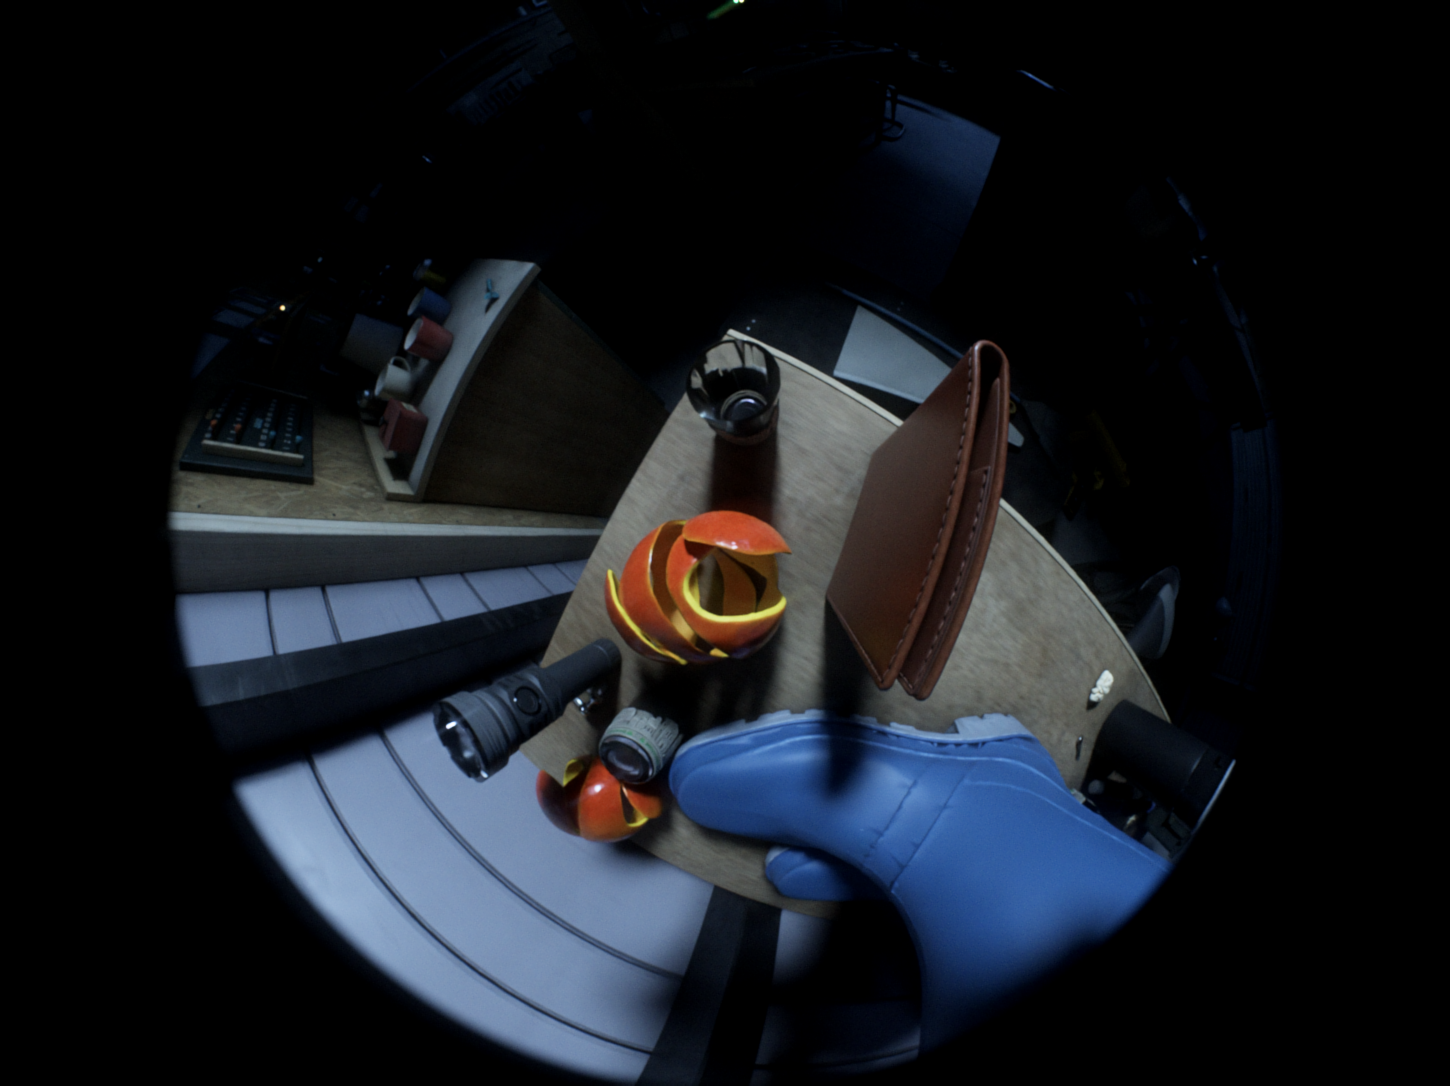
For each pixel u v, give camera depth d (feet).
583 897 0.567
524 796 0.860
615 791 0.551
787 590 0.670
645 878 0.781
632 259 4.490
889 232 3.658
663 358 4.275
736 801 0.510
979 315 2.816
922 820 0.327
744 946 0.428
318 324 1.689
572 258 4.788
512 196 5.781
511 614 1.455
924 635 0.247
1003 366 0.206
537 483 2.710
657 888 0.752
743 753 0.550
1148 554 2.485
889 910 0.537
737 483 0.696
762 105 1.566
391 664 0.674
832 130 2.661
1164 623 0.780
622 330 4.432
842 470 0.656
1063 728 0.488
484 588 1.883
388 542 1.143
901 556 0.296
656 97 1.617
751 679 0.678
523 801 0.835
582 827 0.478
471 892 0.326
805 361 2.871
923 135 3.323
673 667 0.712
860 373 2.758
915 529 0.280
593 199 4.866
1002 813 0.245
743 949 0.415
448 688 1.027
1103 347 2.730
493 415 1.875
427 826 0.435
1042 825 0.172
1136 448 2.388
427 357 1.378
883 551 0.361
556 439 2.636
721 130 2.928
